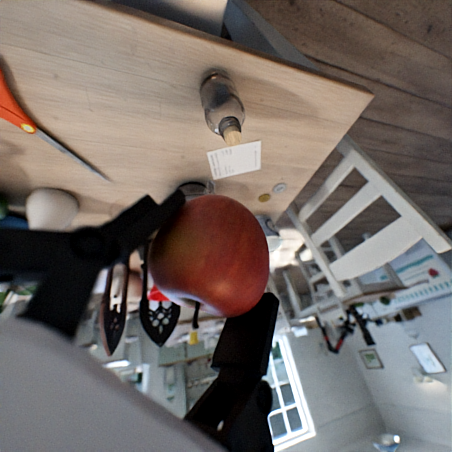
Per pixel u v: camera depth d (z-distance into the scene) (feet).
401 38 2.959
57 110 0.728
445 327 10.872
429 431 11.435
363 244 2.032
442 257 9.523
